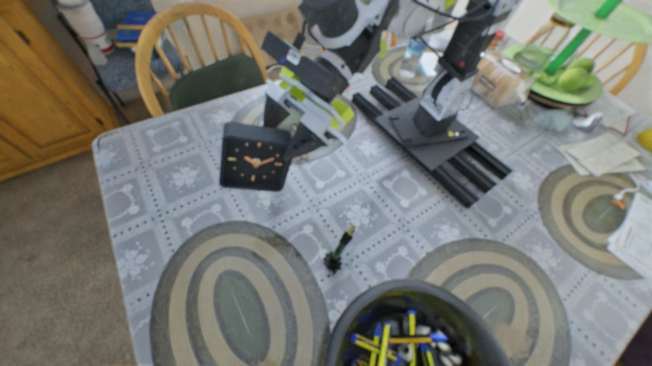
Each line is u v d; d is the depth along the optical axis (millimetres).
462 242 606
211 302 494
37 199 1370
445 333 454
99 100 1558
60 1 1143
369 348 406
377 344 418
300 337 475
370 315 445
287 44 319
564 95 886
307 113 361
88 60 1537
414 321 438
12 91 1128
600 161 780
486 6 487
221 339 463
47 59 1134
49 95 1216
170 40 1715
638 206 702
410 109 796
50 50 1173
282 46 324
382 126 749
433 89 621
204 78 863
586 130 871
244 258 544
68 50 1453
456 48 539
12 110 1173
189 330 467
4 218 1301
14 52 1054
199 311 484
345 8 299
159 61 1362
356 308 416
